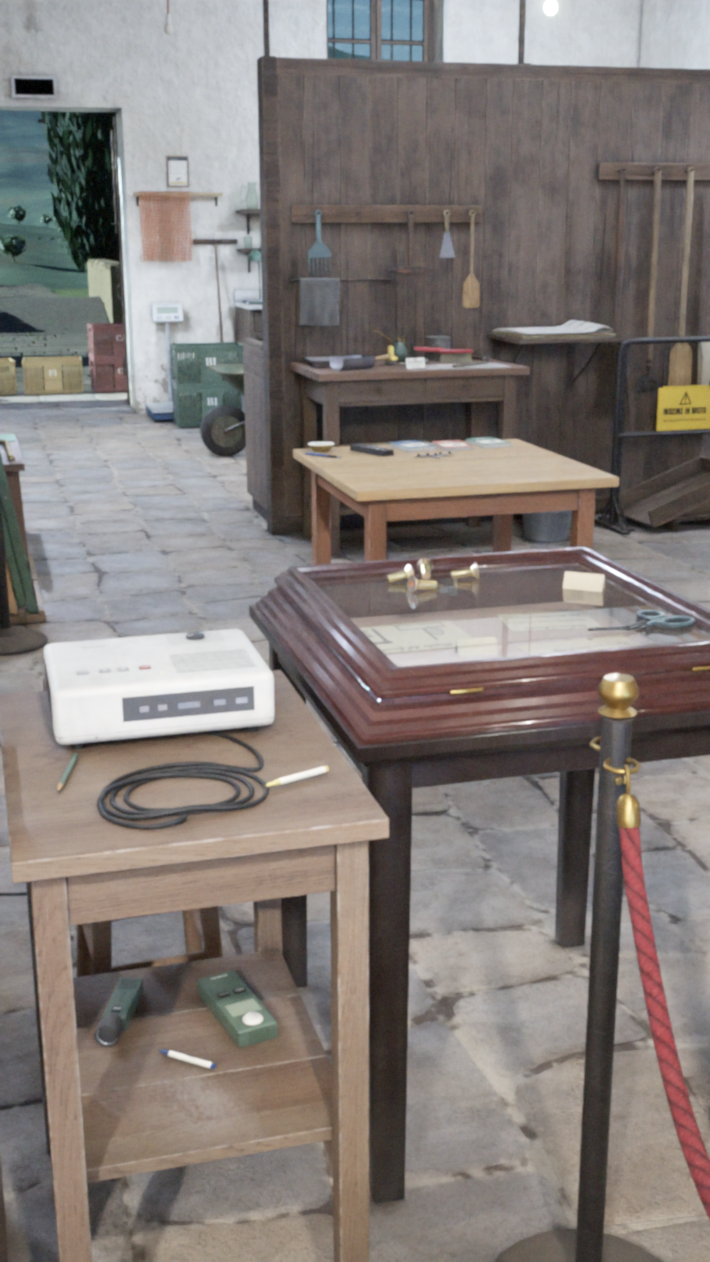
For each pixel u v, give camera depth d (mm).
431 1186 2178
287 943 2715
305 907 2703
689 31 10828
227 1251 2041
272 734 1913
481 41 11265
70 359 12908
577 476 4055
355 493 3854
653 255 6856
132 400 11570
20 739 1898
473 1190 2168
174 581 5921
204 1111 1844
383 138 6444
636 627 2188
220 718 1882
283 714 1992
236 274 11248
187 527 6994
